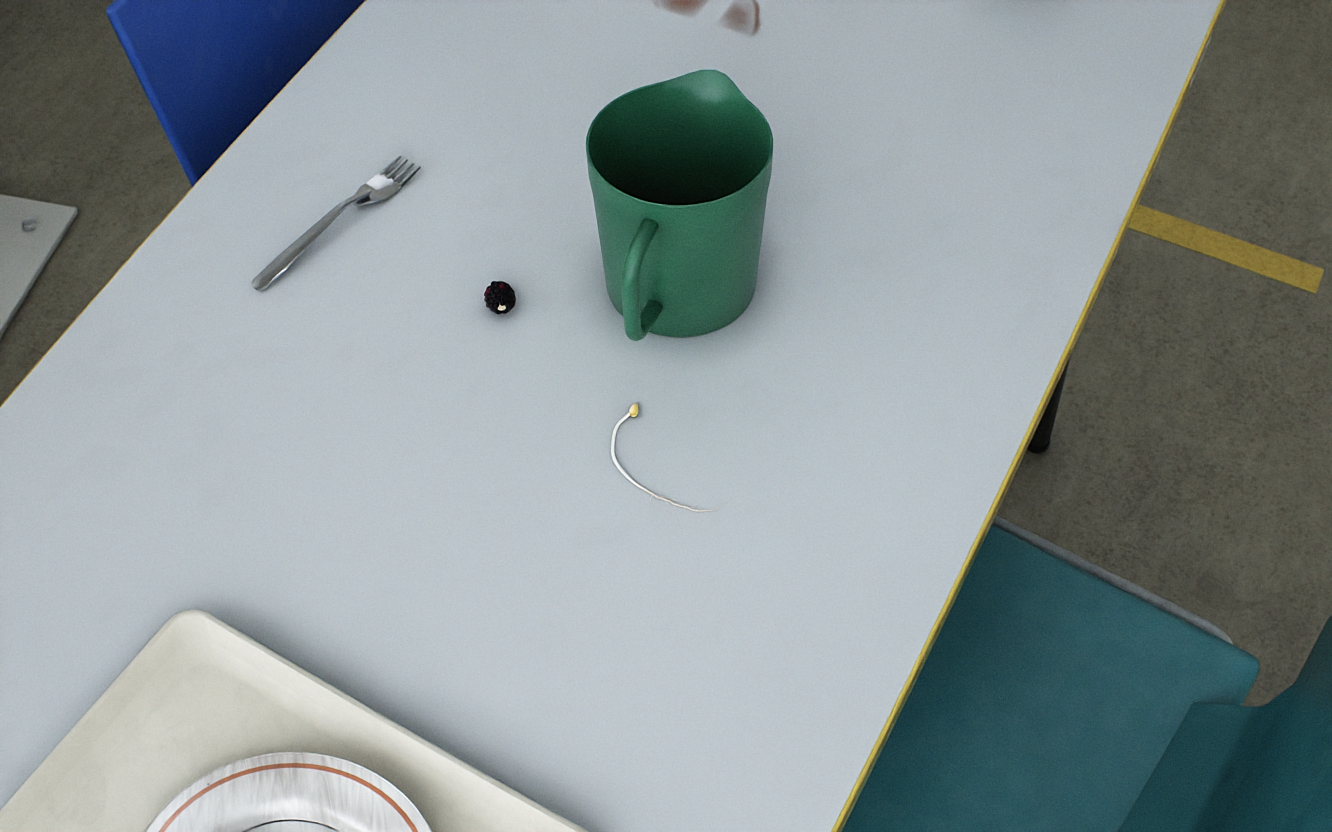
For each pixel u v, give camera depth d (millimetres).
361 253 1446
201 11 1597
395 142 1524
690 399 1346
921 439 1318
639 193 1406
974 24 1602
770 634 1221
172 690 1201
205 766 1165
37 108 2665
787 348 1374
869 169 1490
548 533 1276
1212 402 2264
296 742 1175
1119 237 1440
